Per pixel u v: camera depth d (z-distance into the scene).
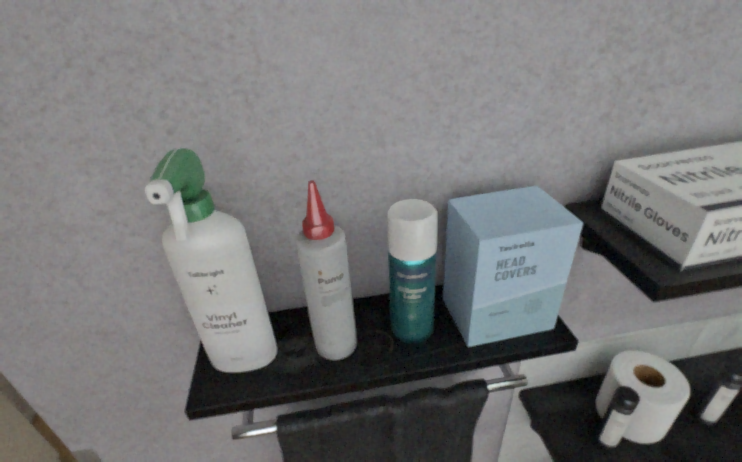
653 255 0.425
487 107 0.440
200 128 0.405
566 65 0.428
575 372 0.736
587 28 0.410
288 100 0.404
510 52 0.411
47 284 0.474
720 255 0.399
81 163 0.406
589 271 0.603
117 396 0.593
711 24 0.427
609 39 0.420
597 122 0.470
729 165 0.435
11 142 0.385
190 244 0.368
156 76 0.374
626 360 0.654
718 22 0.427
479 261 0.406
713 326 0.726
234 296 0.406
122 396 0.595
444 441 0.645
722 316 0.715
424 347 0.479
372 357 0.473
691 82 0.461
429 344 0.482
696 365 0.751
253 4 0.355
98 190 0.423
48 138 0.388
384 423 0.606
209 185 0.439
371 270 0.537
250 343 0.444
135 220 0.448
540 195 0.454
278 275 0.519
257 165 0.435
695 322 0.710
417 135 0.445
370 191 0.474
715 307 0.702
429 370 0.455
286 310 0.548
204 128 0.406
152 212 0.446
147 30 0.353
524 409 0.777
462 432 0.651
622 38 0.421
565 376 0.738
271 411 0.666
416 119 0.435
